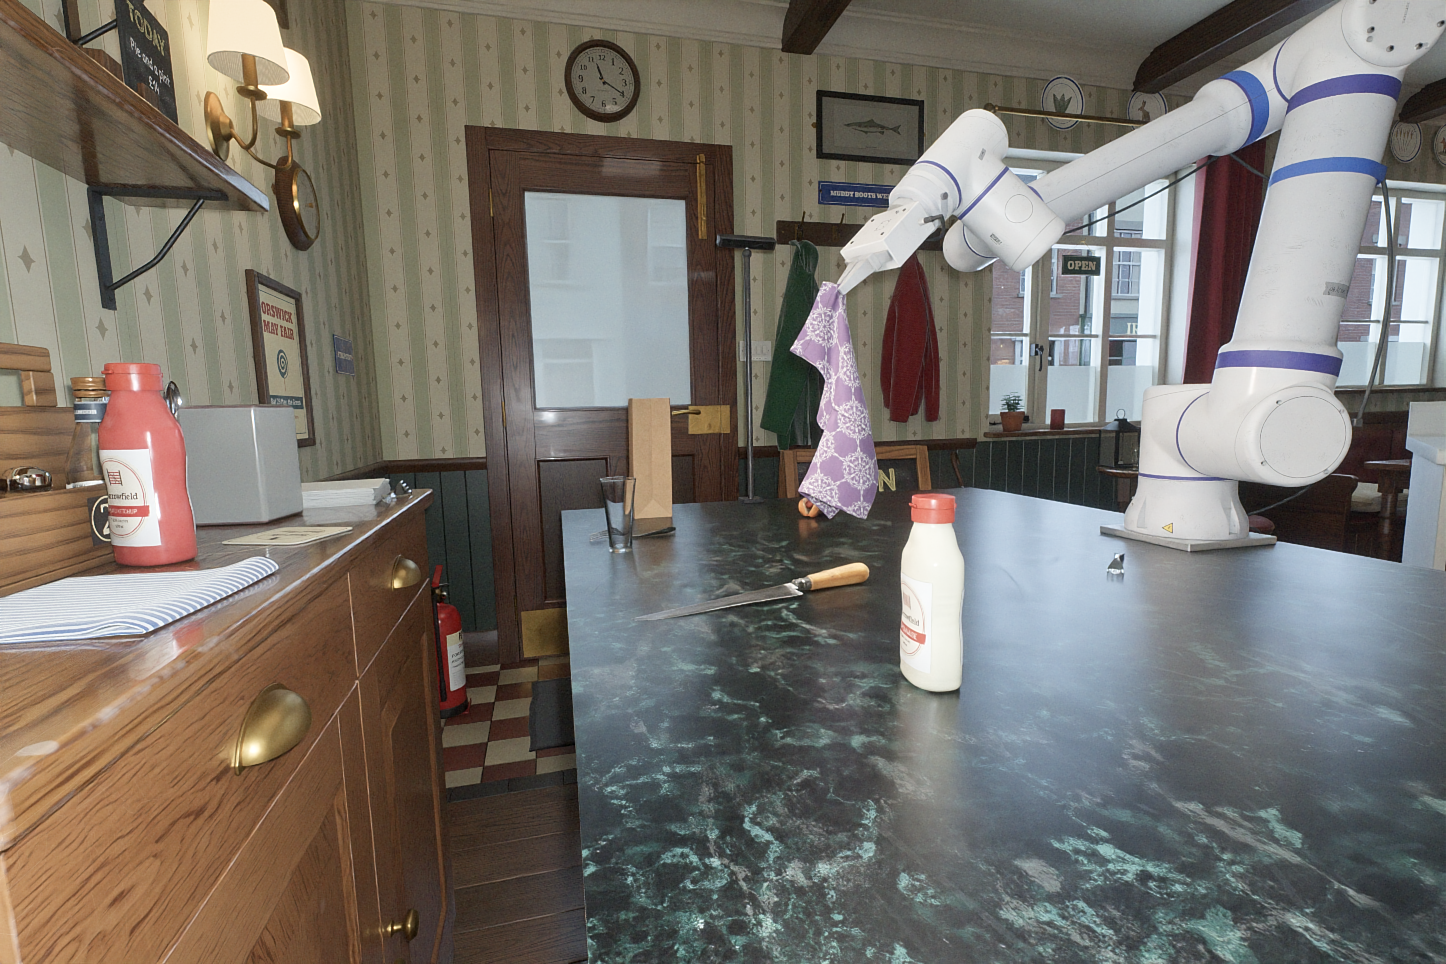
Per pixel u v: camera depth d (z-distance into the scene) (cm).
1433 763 48.9
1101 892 36.9
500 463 269.3
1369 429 380.9
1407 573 100.4
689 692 64.3
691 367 284.7
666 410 167.0
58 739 28.0
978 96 305.3
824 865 39.6
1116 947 33.2
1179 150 114.4
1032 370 344.1
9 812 24.8
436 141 252.2
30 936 27.3
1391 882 37.2
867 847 41.1
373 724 79.0
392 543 93.4
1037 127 314.6
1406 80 350.8
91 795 31.3
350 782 69.3
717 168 277.7
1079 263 339.2
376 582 83.8
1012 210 103.3
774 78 281.2
